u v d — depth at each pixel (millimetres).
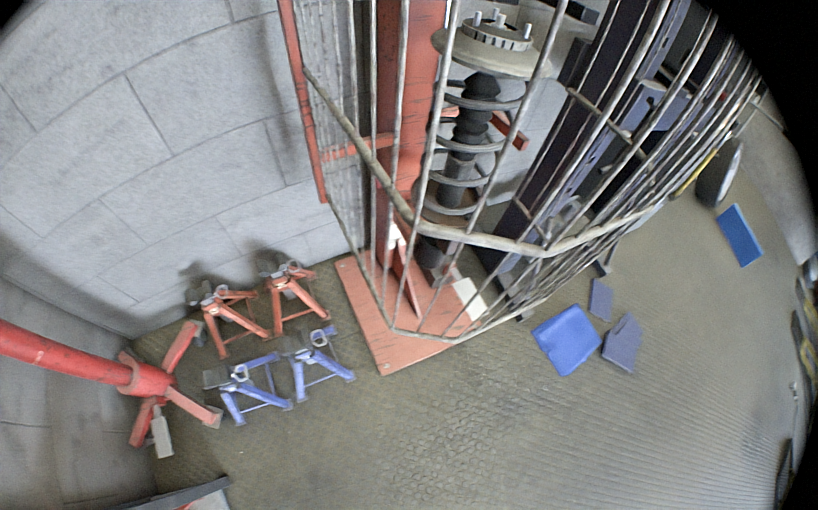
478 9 424
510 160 1004
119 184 500
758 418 746
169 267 820
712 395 870
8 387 403
